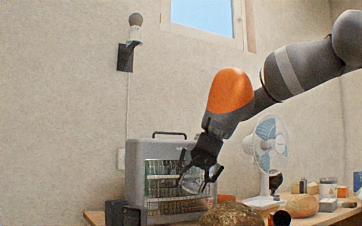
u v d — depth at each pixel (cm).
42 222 91.4
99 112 108.0
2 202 85.4
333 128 186.7
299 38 178.7
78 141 102.5
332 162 181.7
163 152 86.1
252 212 75.3
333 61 67.6
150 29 123.7
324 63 67.3
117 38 115.4
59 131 99.5
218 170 82.0
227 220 70.8
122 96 113.5
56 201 95.2
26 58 96.2
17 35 95.1
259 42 157.4
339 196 119.8
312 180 167.6
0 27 92.0
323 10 203.1
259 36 158.2
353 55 58.2
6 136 89.5
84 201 100.4
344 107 196.0
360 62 59.1
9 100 91.5
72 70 104.6
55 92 100.4
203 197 90.4
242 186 138.0
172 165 86.9
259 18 160.6
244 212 73.9
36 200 91.7
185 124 126.3
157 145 85.4
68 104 102.4
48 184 94.8
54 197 95.1
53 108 99.4
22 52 95.6
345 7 197.0
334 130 187.1
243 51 149.9
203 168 82.2
